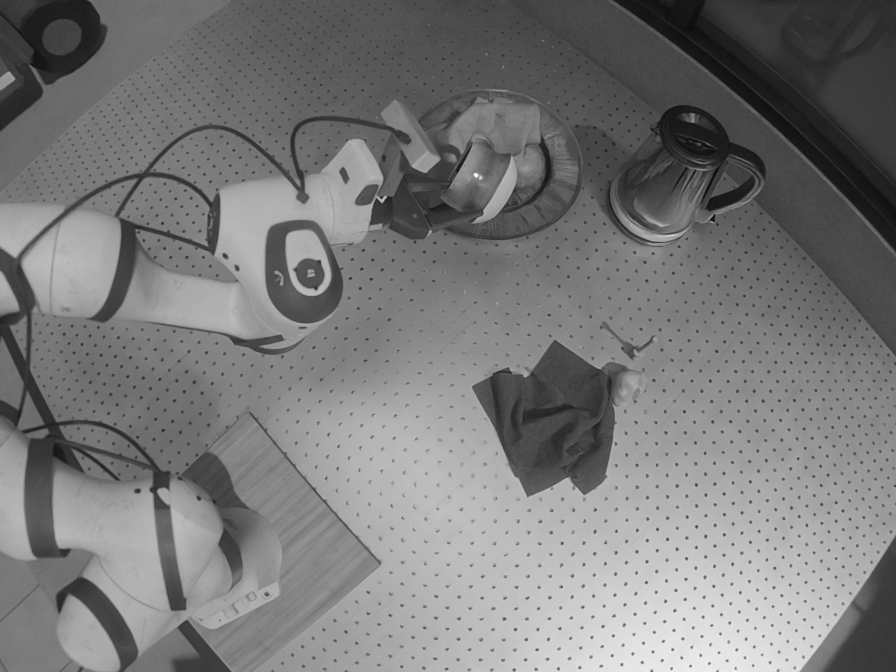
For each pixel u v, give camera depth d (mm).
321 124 1063
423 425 905
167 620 492
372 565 824
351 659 794
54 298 436
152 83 1103
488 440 900
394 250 989
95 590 443
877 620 1606
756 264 996
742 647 798
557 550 852
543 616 821
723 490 879
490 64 1112
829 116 1056
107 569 454
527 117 933
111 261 461
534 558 848
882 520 856
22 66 2273
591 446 878
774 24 1002
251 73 1104
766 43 1057
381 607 822
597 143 1061
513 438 874
